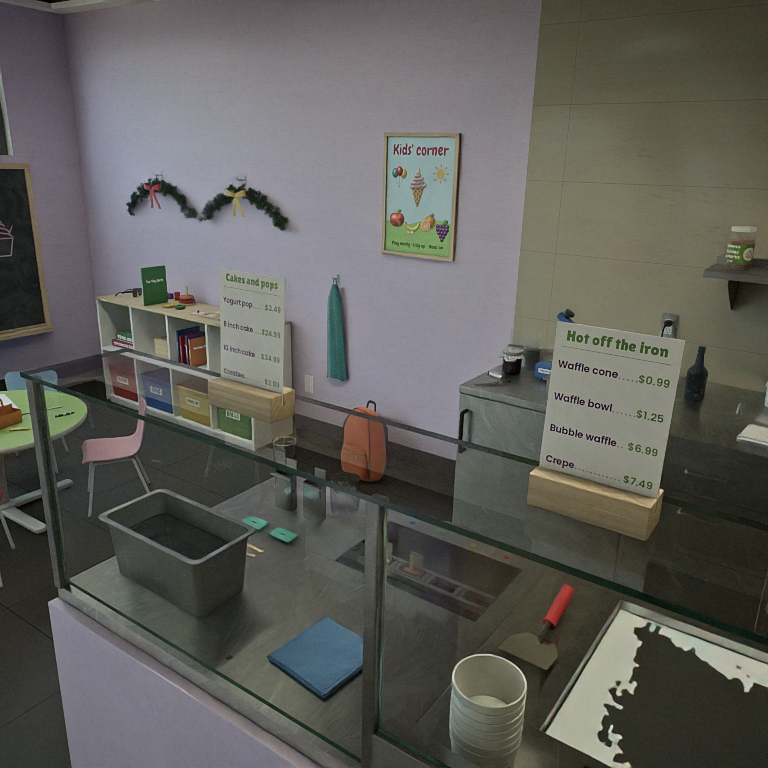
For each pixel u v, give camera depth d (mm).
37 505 3666
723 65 2742
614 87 2989
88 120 5106
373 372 4141
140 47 4604
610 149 3059
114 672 1402
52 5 4710
